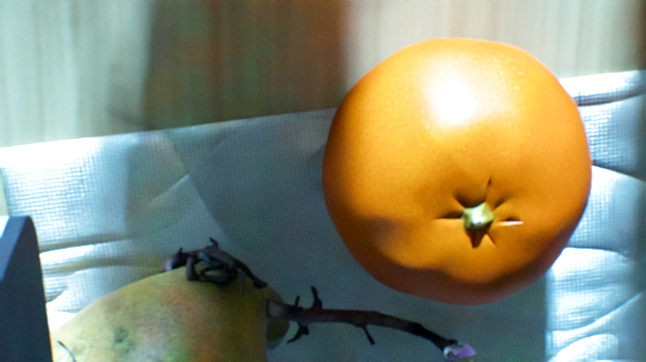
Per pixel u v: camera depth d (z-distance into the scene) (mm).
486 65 329
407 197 327
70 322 354
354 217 334
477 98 324
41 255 366
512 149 324
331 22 349
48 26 344
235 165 361
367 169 329
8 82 348
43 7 342
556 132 330
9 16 342
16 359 158
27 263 165
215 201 364
